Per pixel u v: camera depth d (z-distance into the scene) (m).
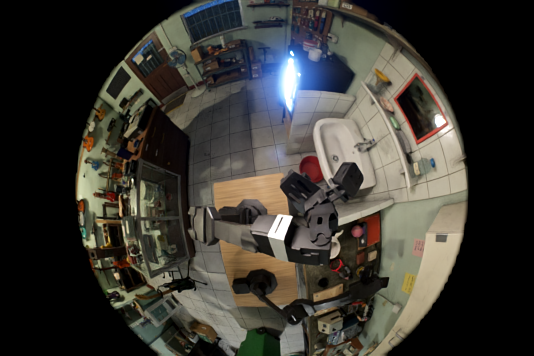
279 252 0.165
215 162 1.537
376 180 0.632
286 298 0.634
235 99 1.707
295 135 1.088
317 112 0.778
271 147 1.547
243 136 1.583
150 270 0.516
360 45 0.248
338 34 0.314
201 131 1.628
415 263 0.234
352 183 0.177
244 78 1.808
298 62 0.521
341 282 0.559
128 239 0.492
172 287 0.792
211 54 1.071
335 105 0.692
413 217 0.325
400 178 0.417
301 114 0.795
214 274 1.311
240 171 1.509
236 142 1.572
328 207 0.178
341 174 0.182
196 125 1.655
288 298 0.634
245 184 0.757
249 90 1.735
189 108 1.740
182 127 1.670
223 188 0.756
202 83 1.833
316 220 0.167
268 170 1.502
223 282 1.292
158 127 0.853
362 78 0.441
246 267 0.678
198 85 1.839
